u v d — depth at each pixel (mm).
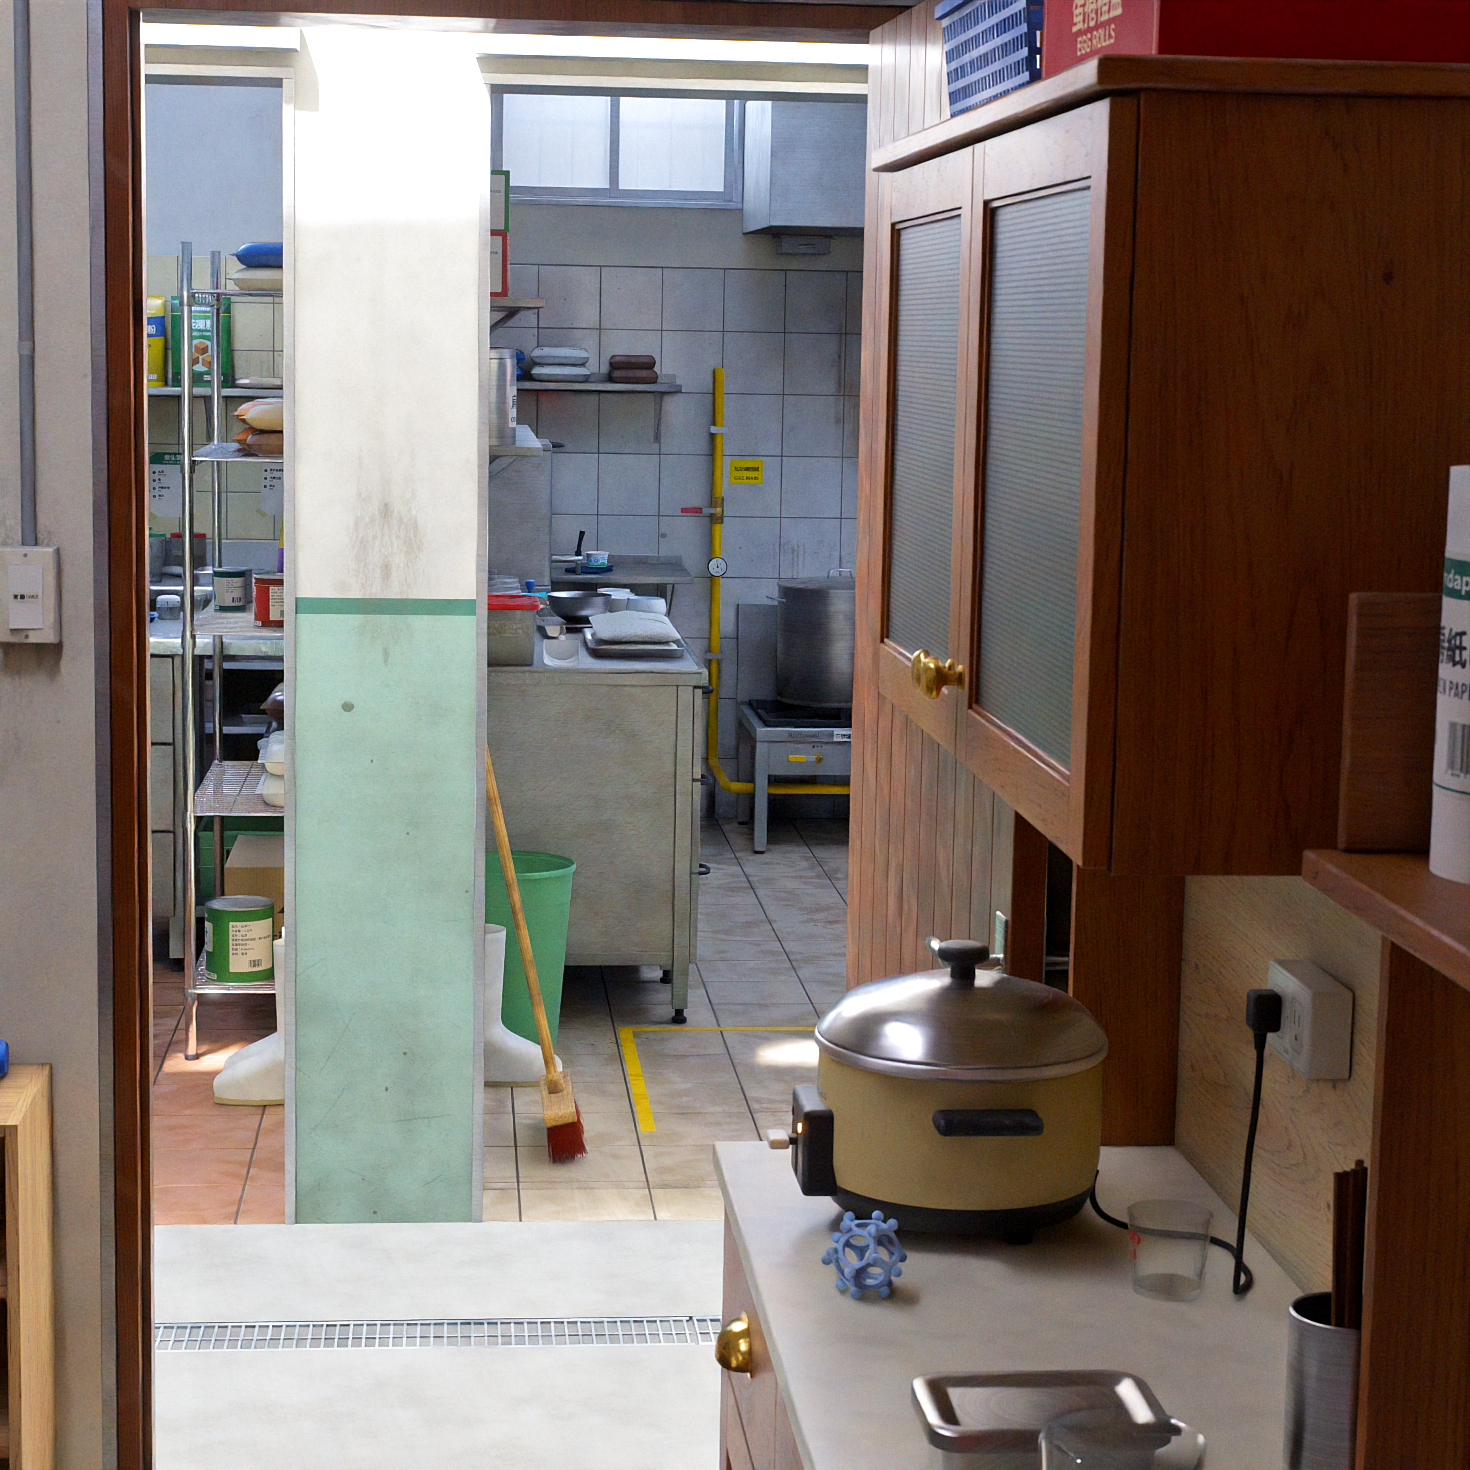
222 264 9510
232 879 6801
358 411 5164
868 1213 2510
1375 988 2217
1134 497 1795
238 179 9478
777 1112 6187
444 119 5108
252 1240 5257
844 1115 2512
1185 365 1787
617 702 6853
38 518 3764
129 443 3762
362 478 5181
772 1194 2647
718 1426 4408
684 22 3752
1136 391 1786
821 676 9322
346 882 5278
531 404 9664
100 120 3697
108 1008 3854
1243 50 1836
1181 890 2798
